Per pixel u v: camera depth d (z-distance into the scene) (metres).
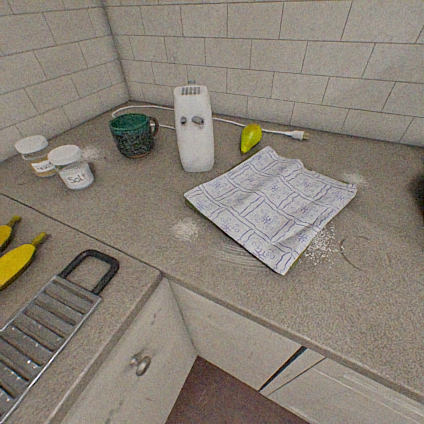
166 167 0.570
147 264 0.369
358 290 0.323
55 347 0.285
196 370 1.006
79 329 0.299
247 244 0.362
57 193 0.510
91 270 0.363
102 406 0.373
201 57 0.703
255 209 0.411
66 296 0.328
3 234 0.395
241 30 0.608
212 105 0.794
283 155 0.591
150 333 0.456
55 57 0.659
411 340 0.276
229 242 0.393
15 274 0.346
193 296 0.452
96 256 0.371
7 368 0.267
